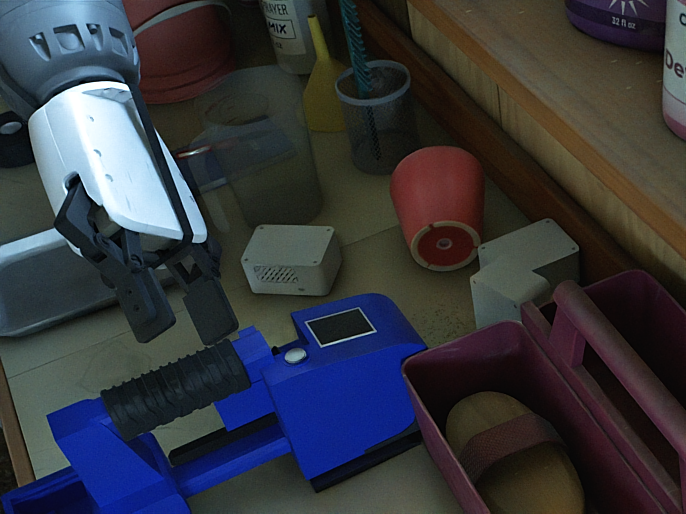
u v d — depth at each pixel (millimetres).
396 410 888
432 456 895
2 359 1050
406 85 1130
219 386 795
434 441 832
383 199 1165
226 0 1516
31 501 842
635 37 565
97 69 651
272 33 1321
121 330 1062
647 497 738
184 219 679
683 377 894
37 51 627
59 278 1122
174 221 669
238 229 1154
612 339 695
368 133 1184
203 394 792
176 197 677
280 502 896
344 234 1130
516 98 582
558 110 543
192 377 783
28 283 1122
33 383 1023
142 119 663
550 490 813
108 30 647
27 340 1066
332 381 824
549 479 820
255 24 1460
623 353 686
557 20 604
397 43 1259
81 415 771
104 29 645
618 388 939
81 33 633
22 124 1283
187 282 706
